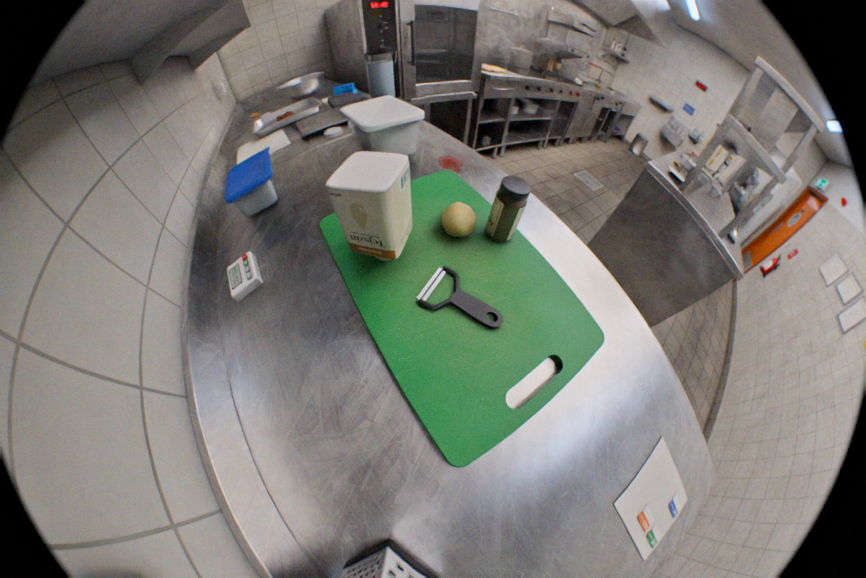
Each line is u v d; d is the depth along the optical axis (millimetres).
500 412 246
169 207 248
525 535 178
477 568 159
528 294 314
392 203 215
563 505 192
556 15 963
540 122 1960
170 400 151
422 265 335
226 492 139
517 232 366
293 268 353
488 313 300
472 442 231
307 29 757
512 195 268
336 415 256
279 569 110
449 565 164
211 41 258
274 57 819
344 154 512
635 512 159
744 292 1079
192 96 332
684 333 1166
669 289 819
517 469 223
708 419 794
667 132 1802
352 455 234
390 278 326
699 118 1200
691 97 1098
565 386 267
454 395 256
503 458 231
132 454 67
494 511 199
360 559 158
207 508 110
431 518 198
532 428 246
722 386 846
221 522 112
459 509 203
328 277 344
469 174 459
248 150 608
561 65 1689
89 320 67
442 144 524
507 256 343
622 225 969
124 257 132
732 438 449
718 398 818
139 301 150
